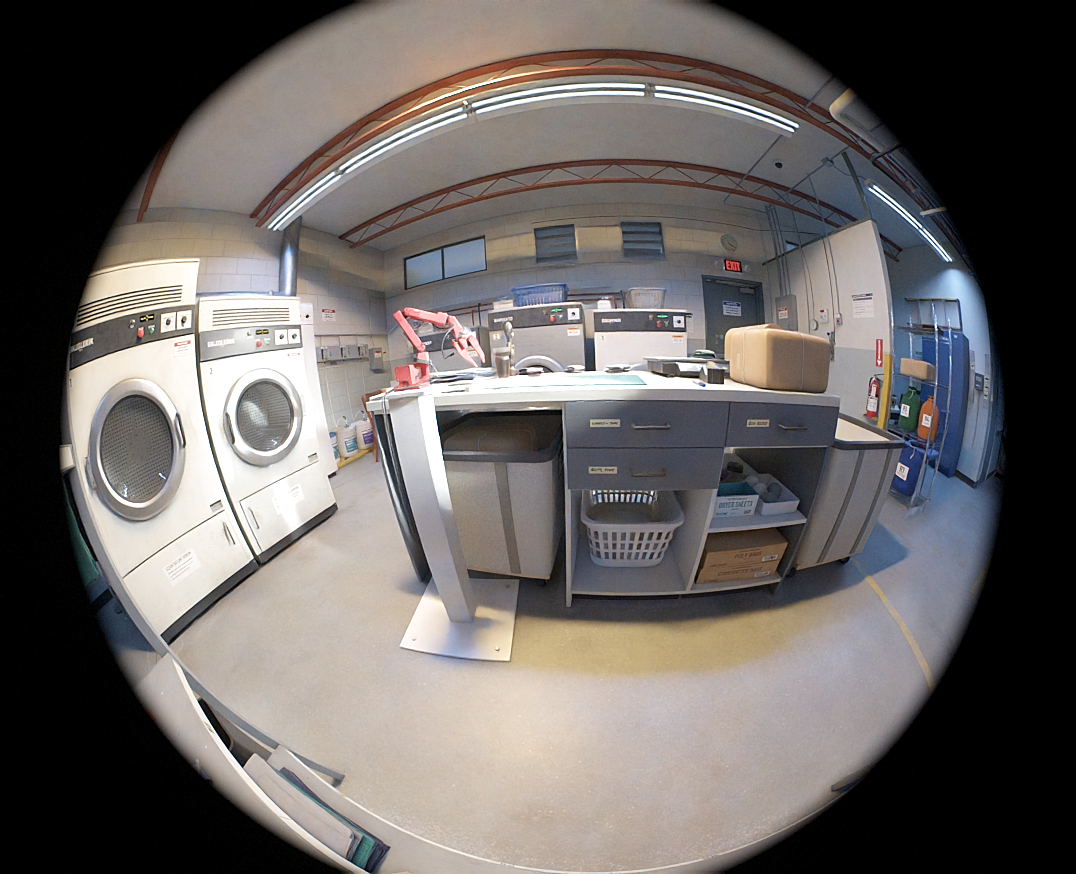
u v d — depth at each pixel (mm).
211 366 822
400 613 1005
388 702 586
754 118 587
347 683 616
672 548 1176
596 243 3118
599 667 750
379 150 1172
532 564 1050
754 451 1184
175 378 591
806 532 772
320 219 2102
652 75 553
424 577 1237
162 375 502
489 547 1066
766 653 593
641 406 741
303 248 2208
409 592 1137
